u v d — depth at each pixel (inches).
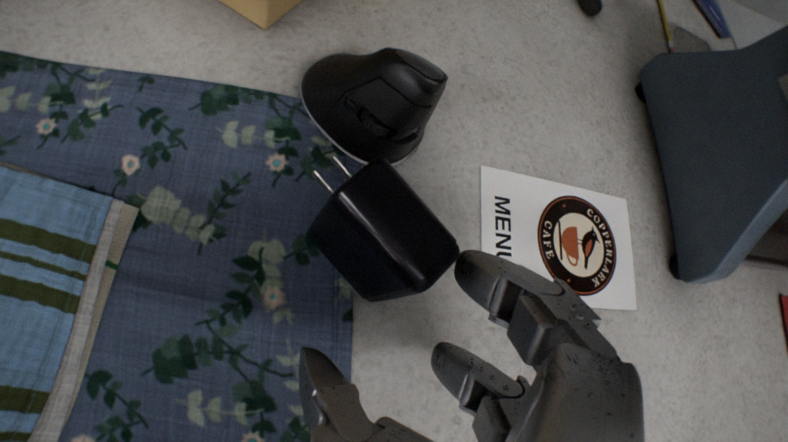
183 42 10.97
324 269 10.14
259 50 11.59
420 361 10.13
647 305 12.78
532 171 12.98
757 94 10.53
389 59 9.06
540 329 5.88
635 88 16.27
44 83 9.30
